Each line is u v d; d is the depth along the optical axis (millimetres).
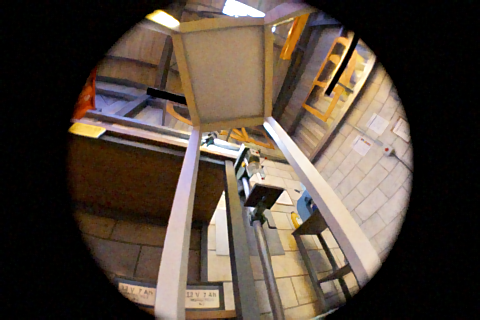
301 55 4058
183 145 766
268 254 1013
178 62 547
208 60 589
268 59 583
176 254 264
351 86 2505
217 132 1166
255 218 1211
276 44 4085
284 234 1453
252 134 3843
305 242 1456
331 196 338
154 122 2665
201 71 610
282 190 1168
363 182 1893
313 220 1265
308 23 3844
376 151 1791
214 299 421
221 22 486
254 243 1262
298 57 4074
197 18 3575
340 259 1412
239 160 1683
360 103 2102
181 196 376
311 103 3468
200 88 651
